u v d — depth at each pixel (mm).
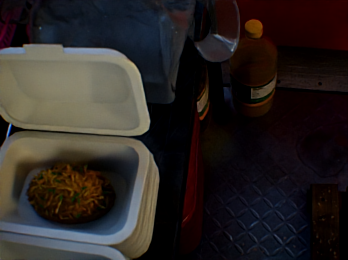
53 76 525
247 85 1090
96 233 525
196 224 980
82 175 545
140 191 518
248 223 1144
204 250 1130
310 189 1160
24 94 557
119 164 566
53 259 520
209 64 1025
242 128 1235
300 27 1153
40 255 519
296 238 1120
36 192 542
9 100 547
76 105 557
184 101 669
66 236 496
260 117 1241
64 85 535
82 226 537
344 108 1230
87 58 460
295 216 1139
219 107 1202
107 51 472
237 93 1151
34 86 543
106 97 543
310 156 1191
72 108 559
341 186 1155
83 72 514
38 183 540
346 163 1175
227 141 1225
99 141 554
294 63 1291
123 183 562
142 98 498
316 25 1136
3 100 539
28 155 576
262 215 1148
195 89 693
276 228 1133
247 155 1207
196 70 689
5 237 502
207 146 1225
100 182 544
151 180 550
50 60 505
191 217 868
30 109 564
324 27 1139
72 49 480
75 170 550
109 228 534
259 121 1237
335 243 1076
